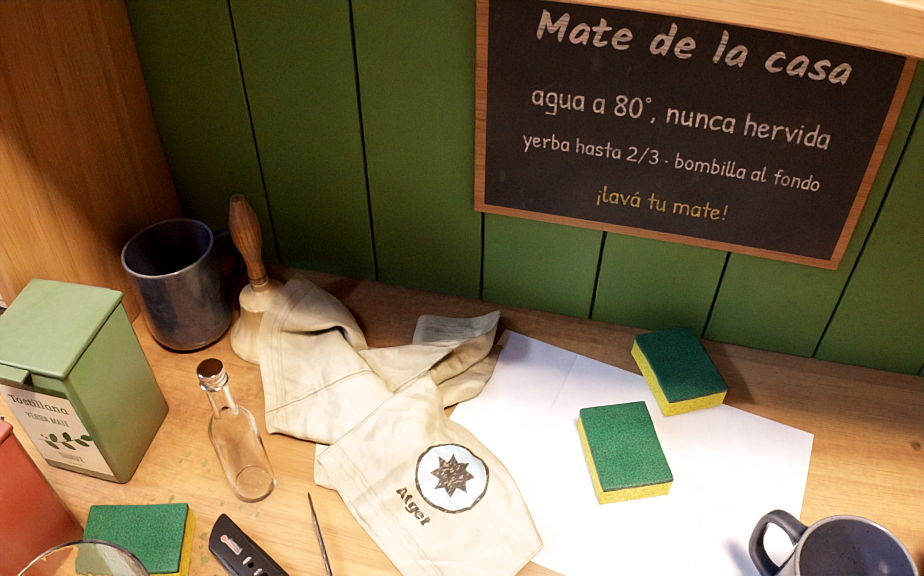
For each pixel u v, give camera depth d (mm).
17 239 515
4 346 469
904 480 550
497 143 579
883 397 618
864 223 547
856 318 611
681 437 589
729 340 666
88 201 591
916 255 552
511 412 610
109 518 498
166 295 597
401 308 705
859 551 429
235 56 593
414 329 684
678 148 540
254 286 625
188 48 598
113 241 635
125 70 605
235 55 592
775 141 515
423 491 528
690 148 538
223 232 656
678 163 549
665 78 506
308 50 573
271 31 569
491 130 572
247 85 610
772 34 463
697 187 559
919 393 620
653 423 601
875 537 414
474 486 532
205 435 587
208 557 503
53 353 465
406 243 687
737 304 636
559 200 601
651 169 559
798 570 390
